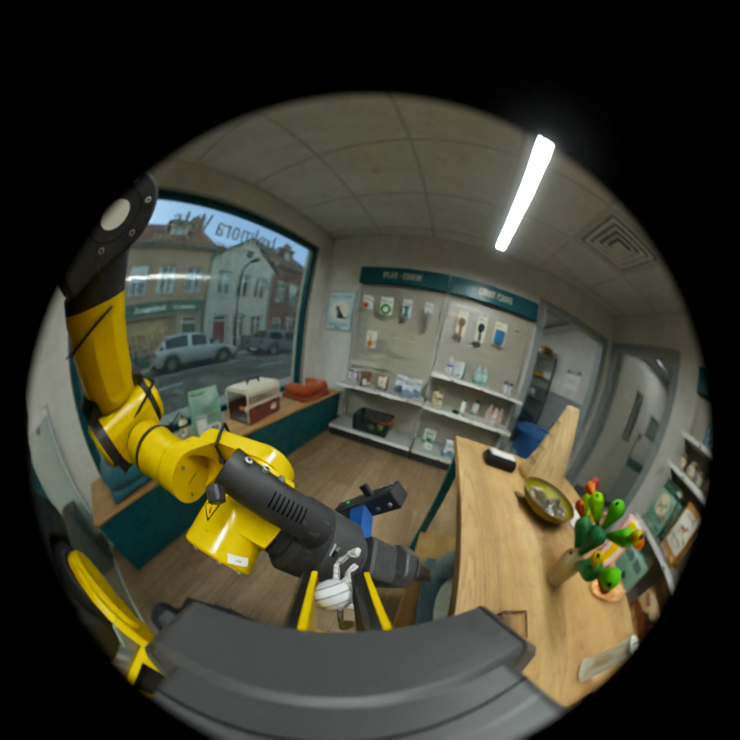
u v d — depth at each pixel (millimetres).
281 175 430
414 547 1065
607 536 121
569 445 428
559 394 2146
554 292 1073
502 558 278
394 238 1475
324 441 2145
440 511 1438
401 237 1446
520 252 956
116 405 106
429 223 1077
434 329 1778
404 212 981
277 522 122
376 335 1971
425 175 453
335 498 1422
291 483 174
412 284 1593
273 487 123
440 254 1413
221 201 405
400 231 1341
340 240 1649
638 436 904
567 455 436
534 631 123
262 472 124
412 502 1502
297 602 56
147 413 160
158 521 607
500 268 1240
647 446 805
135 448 123
